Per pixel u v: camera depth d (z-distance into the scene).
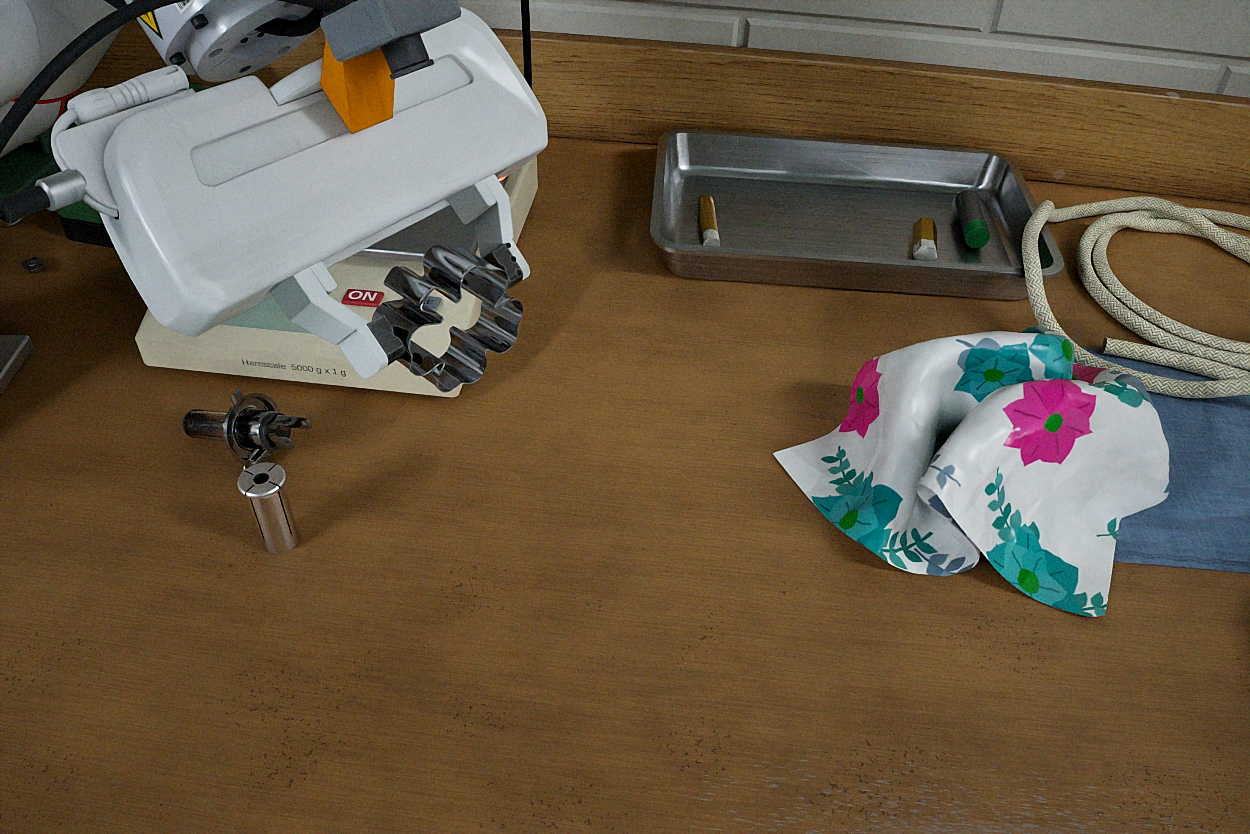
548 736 0.445
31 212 0.313
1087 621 0.502
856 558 0.529
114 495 0.544
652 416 0.608
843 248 0.756
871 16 0.798
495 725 0.448
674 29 0.825
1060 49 0.798
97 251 0.725
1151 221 0.788
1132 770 0.439
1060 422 0.505
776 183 0.828
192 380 0.619
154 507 0.539
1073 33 0.786
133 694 0.452
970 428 0.500
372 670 0.467
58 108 0.612
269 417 0.544
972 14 0.786
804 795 0.427
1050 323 0.658
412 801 0.419
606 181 0.825
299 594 0.499
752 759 0.440
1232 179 0.828
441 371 0.405
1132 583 0.521
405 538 0.529
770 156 0.828
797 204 0.803
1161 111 0.797
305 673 0.465
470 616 0.493
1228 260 0.771
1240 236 0.778
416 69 0.346
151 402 0.603
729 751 0.442
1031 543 0.522
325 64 0.360
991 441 0.499
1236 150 0.811
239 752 0.433
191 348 0.602
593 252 0.743
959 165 0.822
